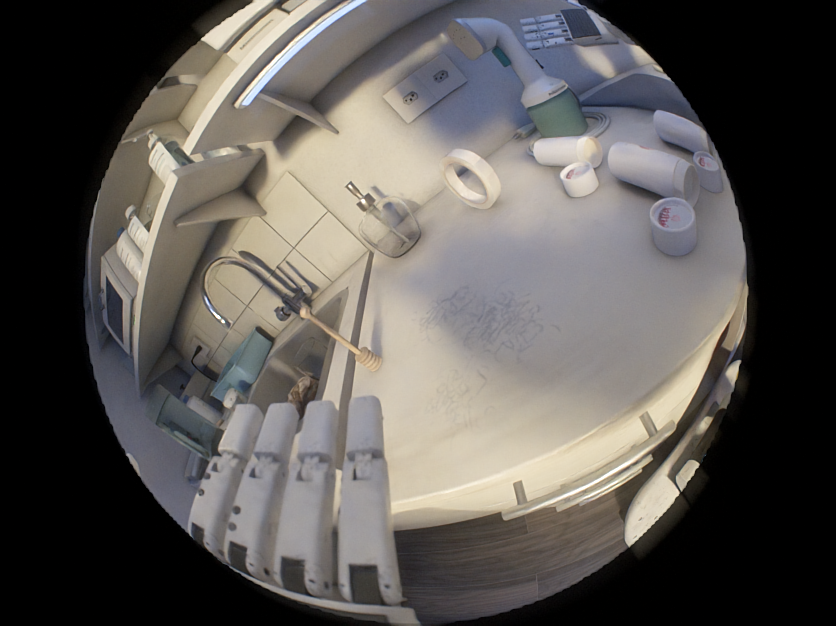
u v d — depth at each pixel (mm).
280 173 553
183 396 708
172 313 676
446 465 157
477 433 160
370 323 385
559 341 164
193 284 700
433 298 314
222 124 255
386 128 520
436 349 250
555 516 584
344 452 255
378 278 488
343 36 279
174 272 487
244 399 598
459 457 155
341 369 352
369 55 416
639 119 233
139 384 558
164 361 784
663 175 129
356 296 507
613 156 184
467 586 510
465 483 138
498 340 205
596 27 138
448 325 262
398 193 610
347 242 662
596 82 429
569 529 509
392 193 609
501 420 156
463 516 622
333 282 723
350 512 56
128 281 399
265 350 754
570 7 266
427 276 361
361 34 309
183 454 694
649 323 120
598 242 189
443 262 356
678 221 115
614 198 201
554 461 128
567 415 127
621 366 120
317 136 515
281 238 639
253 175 545
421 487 155
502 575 491
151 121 276
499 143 548
